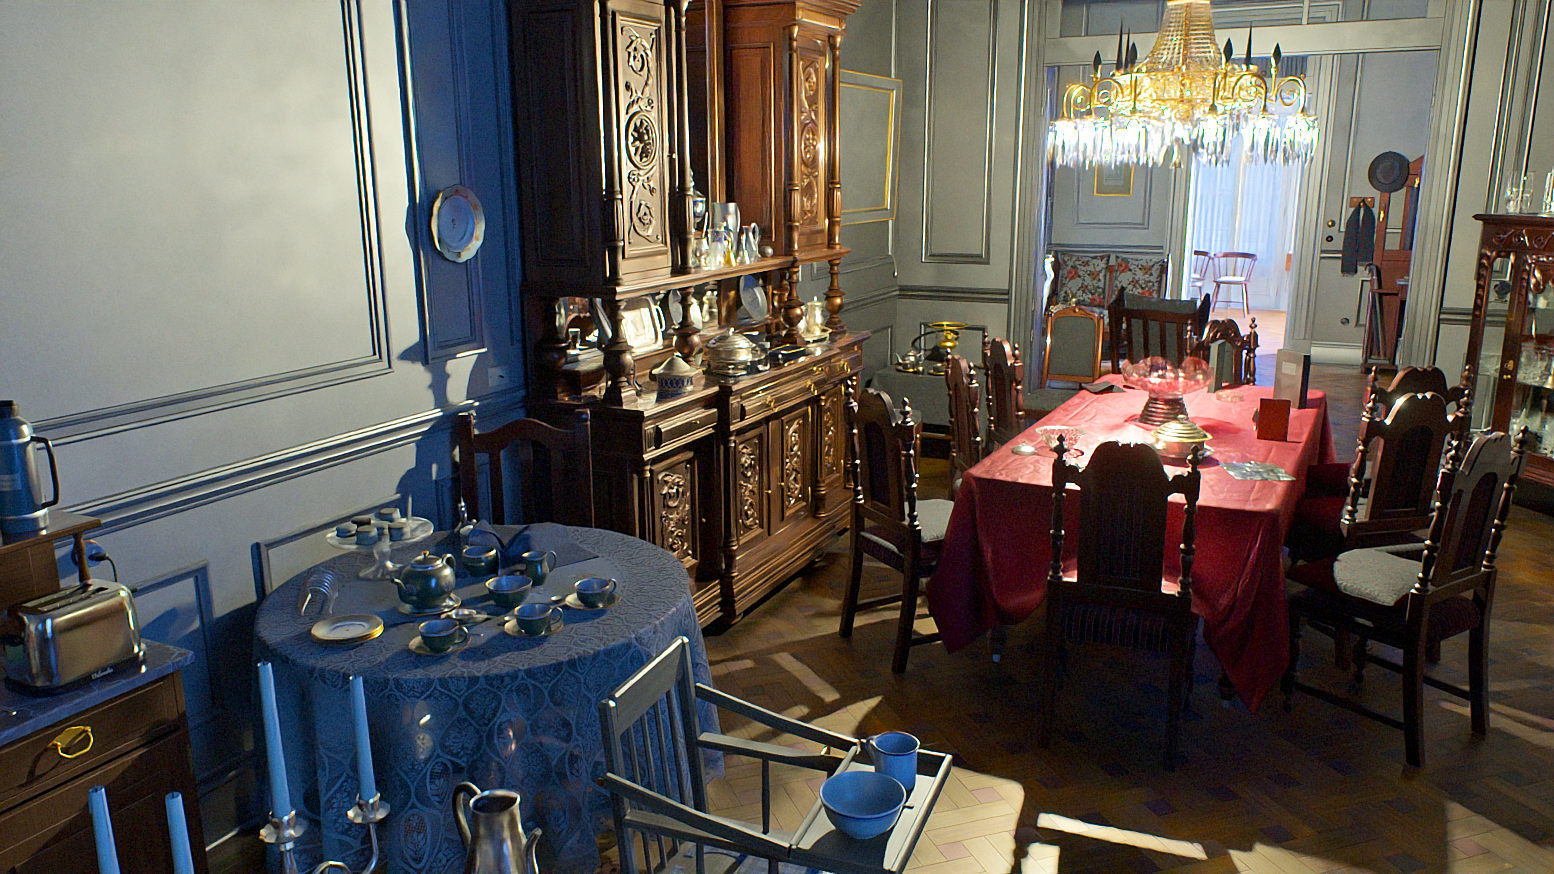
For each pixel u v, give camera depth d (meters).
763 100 5.221
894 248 7.667
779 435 5.137
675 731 2.268
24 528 2.530
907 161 7.620
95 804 1.169
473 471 3.939
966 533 4.201
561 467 3.987
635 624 2.891
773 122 5.222
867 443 4.394
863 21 6.871
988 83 7.269
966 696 4.155
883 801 2.019
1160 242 11.278
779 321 5.792
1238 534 3.766
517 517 4.380
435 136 3.794
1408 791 3.509
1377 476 4.216
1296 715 3.995
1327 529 4.386
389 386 3.721
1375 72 10.166
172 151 2.960
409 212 3.724
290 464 3.375
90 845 2.409
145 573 3.010
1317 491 5.119
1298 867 3.136
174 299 3.006
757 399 4.734
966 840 3.272
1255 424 4.837
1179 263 11.225
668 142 4.362
